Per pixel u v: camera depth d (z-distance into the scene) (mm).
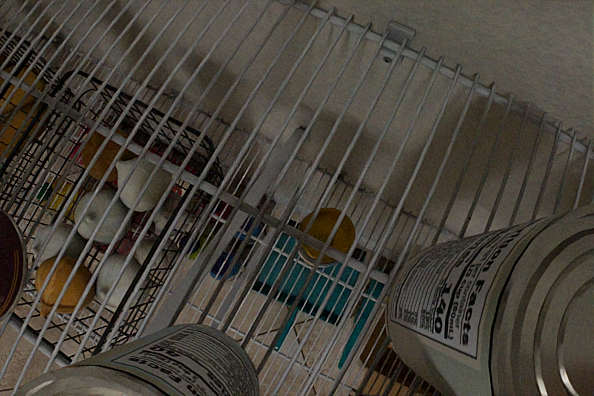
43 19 556
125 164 482
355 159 481
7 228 182
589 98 185
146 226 195
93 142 489
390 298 180
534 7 156
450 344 102
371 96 320
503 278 85
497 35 187
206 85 495
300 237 197
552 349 78
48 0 461
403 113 319
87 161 493
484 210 416
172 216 388
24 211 198
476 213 437
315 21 261
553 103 207
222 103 211
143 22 396
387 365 944
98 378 88
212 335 167
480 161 323
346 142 444
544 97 208
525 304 81
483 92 217
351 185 552
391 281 188
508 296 78
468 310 96
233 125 208
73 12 230
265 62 357
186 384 100
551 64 182
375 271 192
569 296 81
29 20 601
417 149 368
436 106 283
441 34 210
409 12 207
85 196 482
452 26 199
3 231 177
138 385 84
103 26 464
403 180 464
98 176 505
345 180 587
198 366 119
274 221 198
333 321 975
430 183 429
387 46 225
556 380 76
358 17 234
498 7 169
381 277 191
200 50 400
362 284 188
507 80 214
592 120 199
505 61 201
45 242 193
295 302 186
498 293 84
